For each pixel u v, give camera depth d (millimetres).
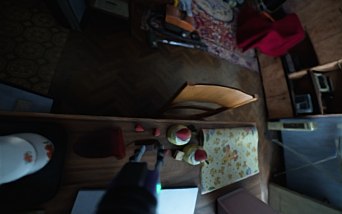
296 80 1872
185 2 1550
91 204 226
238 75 1852
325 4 1302
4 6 729
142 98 1075
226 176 411
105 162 264
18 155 148
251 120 1767
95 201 230
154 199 111
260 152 1722
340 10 1176
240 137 461
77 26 890
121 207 91
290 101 1662
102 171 258
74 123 253
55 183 215
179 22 1236
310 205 1172
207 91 389
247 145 494
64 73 841
